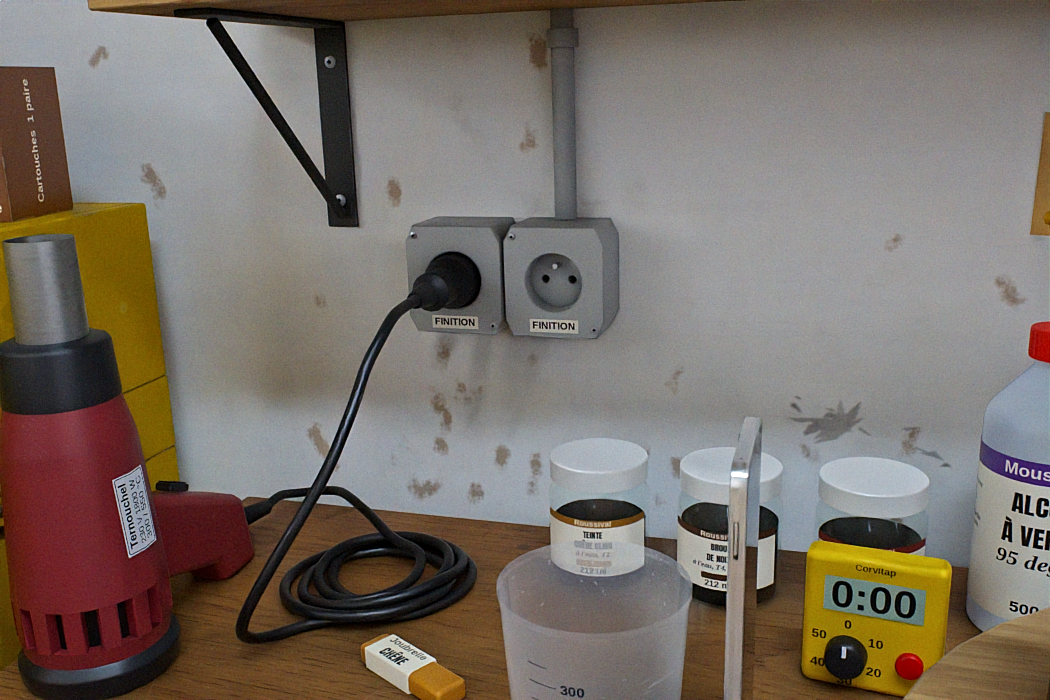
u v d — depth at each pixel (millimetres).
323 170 760
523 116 705
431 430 788
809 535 721
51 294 518
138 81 787
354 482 821
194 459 863
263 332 811
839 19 630
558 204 694
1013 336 647
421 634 610
